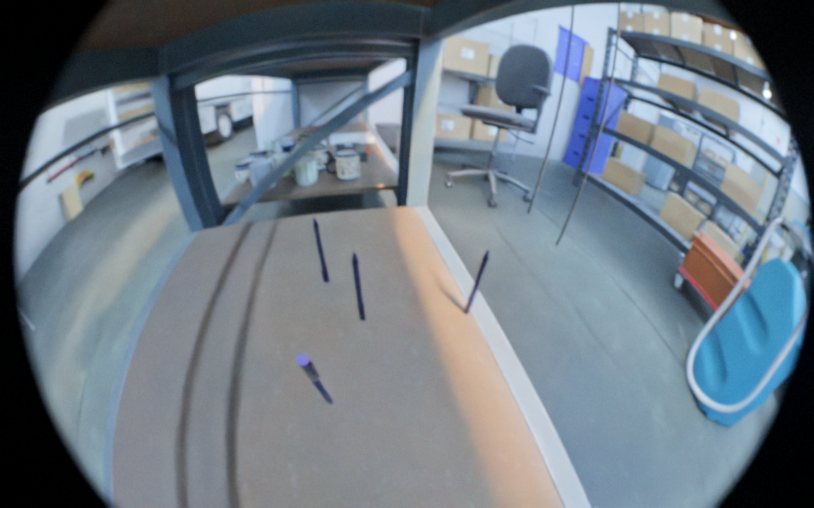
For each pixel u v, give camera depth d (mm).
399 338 365
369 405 274
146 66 185
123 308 530
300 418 244
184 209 498
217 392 238
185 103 379
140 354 226
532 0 144
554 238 1220
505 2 175
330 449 218
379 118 2277
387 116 2283
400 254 532
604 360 614
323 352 330
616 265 1065
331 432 236
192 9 135
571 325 745
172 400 197
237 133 3913
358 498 171
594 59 2079
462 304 429
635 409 443
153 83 250
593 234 1320
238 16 252
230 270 441
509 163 2402
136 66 153
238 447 186
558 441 225
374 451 224
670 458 245
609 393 513
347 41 456
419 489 187
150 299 328
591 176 1874
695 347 506
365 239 567
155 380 206
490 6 203
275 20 300
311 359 318
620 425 416
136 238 922
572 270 1002
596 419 454
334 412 259
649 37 703
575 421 463
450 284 469
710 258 639
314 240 550
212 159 2290
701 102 635
